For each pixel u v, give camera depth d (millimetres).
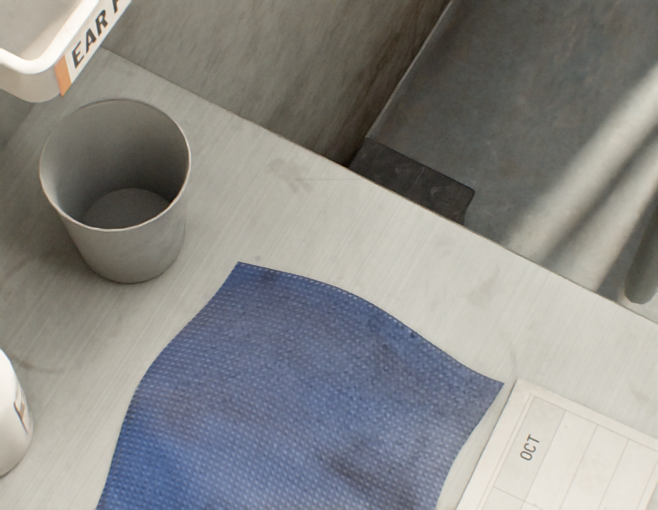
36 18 717
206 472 916
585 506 908
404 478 914
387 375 939
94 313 955
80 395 935
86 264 967
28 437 913
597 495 910
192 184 989
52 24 716
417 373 939
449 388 935
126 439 923
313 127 1713
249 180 990
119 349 946
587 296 960
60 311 955
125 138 940
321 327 950
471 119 2010
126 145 946
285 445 922
